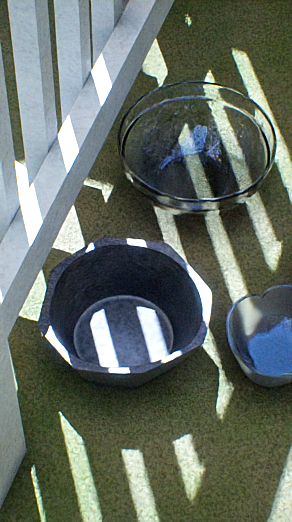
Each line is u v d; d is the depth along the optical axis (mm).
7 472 1411
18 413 1381
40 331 1473
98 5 1612
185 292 1537
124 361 1541
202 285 1508
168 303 1574
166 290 1569
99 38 1665
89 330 1569
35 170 1543
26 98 1428
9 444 1382
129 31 1634
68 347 1523
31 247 1422
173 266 1541
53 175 1480
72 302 1562
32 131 1477
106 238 1559
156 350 1552
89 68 1577
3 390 1288
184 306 1542
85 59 1545
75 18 1467
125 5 1770
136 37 1627
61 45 1516
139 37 1642
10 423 1358
